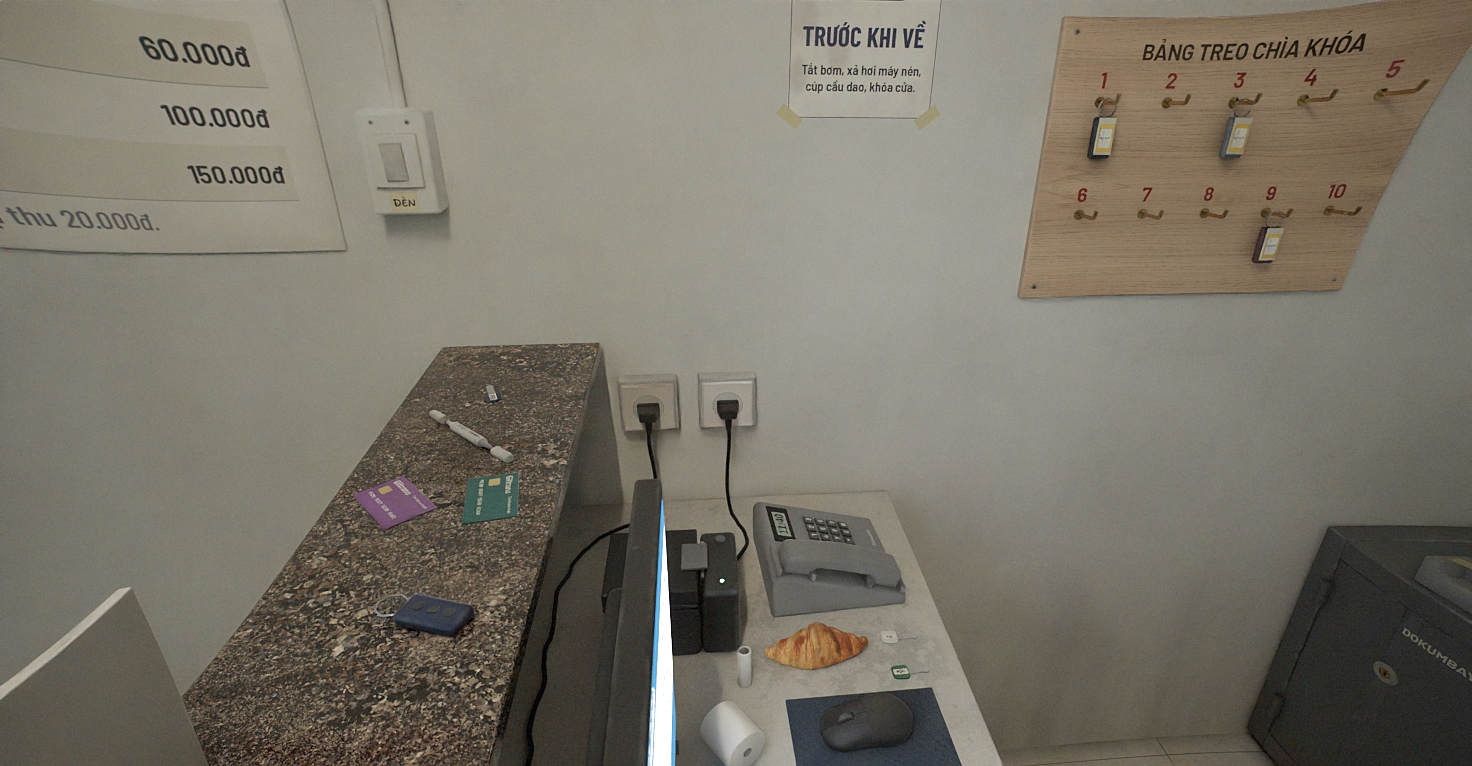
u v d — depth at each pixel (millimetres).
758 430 1307
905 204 1154
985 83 1087
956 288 1223
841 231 1164
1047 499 1431
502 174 1082
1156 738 1768
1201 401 1364
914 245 1185
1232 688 1718
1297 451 1435
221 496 1268
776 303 1206
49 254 1080
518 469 859
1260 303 1287
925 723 920
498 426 948
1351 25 1089
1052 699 1679
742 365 1249
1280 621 1635
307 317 1147
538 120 1055
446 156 1064
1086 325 1275
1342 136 1157
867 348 1256
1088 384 1327
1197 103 1114
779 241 1162
